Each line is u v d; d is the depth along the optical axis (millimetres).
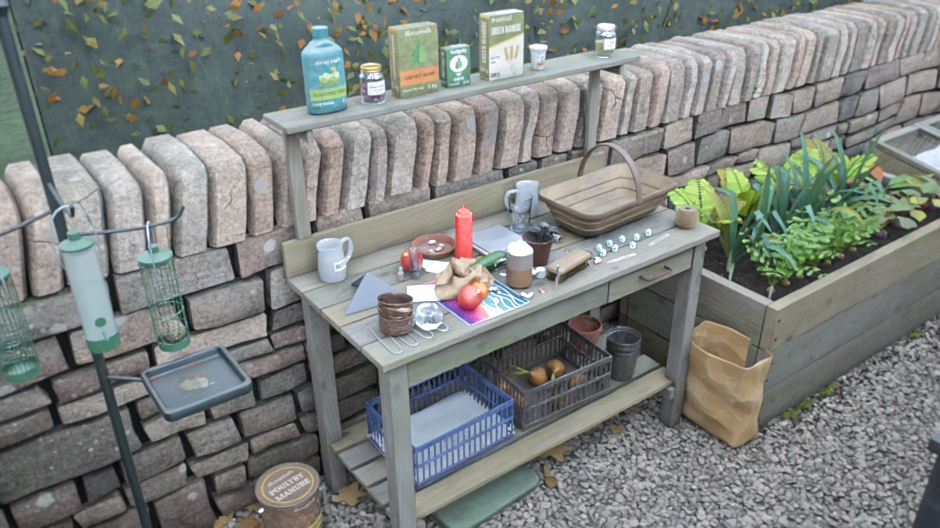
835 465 2924
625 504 2769
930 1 4468
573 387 2945
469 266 2417
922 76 4531
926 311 3729
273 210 2385
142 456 2421
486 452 2664
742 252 3314
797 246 3114
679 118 3390
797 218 3147
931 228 3415
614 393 2950
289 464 2649
